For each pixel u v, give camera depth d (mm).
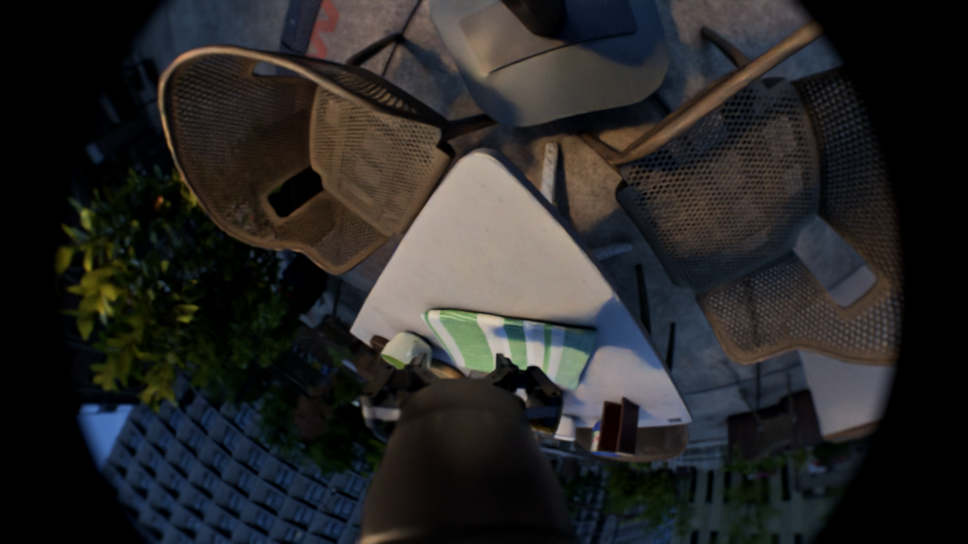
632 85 300
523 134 725
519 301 244
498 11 262
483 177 152
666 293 977
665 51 213
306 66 181
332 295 2946
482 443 61
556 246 174
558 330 241
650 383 286
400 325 441
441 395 94
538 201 153
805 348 154
